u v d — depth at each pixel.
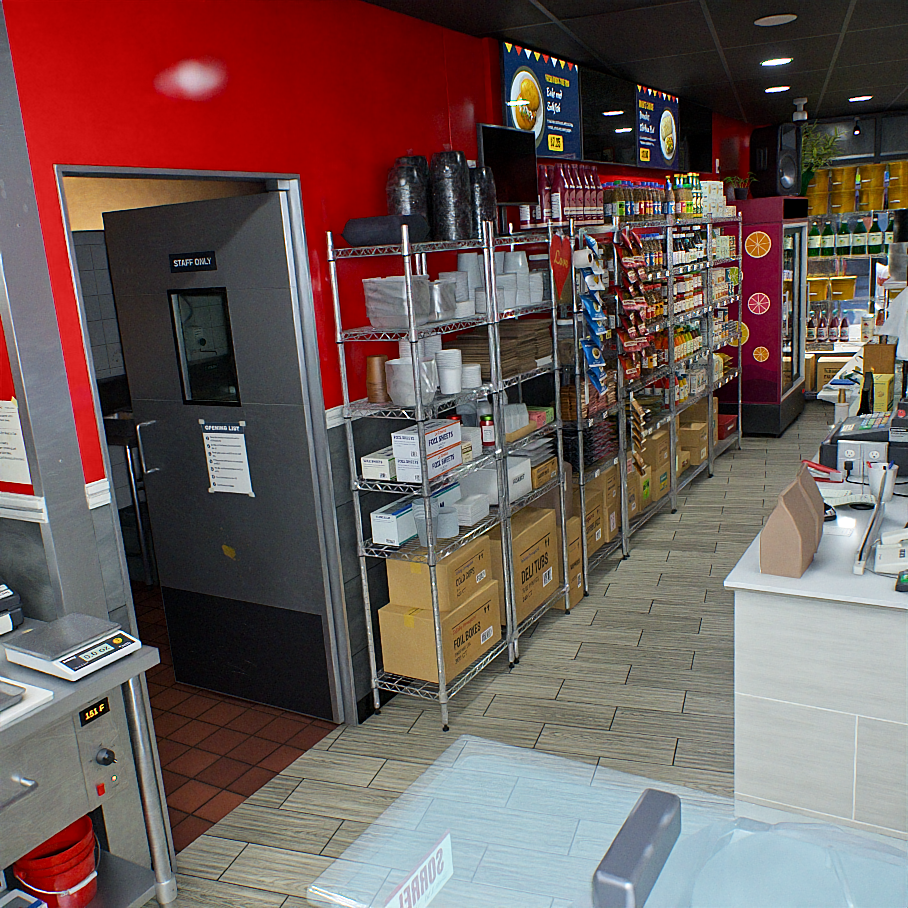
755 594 2.368
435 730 3.504
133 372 3.678
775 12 4.032
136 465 5.903
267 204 3.130
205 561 3.731
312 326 3.213
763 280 7.478
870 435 3.204
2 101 2.174
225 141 2.808
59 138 2.314
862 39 4.814
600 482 4.923
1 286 2.217
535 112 4.450
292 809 3.072
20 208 2.230
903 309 3.820
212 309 6.401
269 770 3.318
